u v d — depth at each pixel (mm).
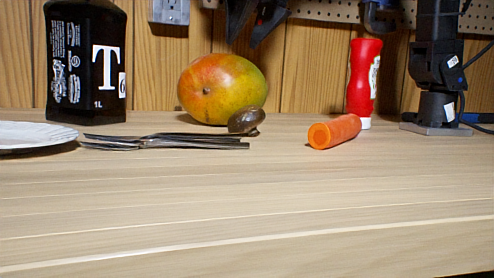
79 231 300
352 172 514
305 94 1118
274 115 1036
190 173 463
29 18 862
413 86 1245
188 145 582
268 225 329
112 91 738
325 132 631
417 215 376
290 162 545
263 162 536
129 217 328
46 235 292
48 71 724
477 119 1099
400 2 1150
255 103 784
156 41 956
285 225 331
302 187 437
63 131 573
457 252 381
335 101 1156
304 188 434
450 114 865
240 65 768
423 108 879
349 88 864
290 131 801
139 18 936
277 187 431
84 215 328
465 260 386
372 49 848
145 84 962
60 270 258
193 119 879
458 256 382
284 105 1100
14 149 478
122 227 310
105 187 398
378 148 682
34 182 402
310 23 1091
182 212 345
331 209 377
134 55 944
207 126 798
